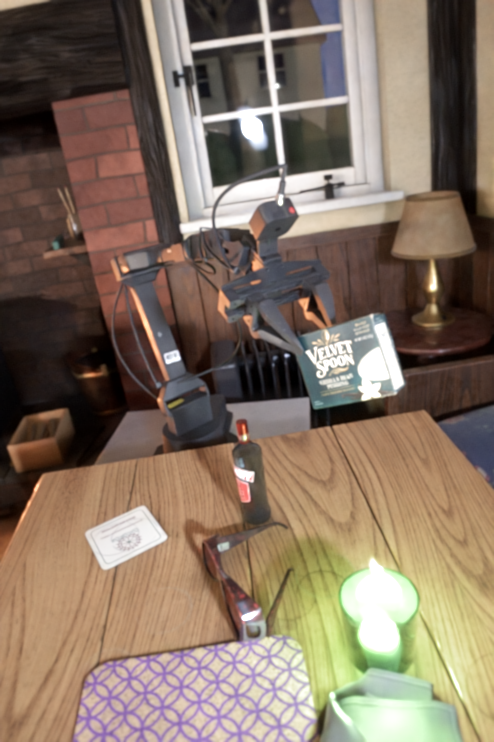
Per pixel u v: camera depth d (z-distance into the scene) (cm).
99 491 81.5
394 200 167.6
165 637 54.2
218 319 182.6
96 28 141.3
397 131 162.8
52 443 202.7
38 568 66.7
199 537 68.3
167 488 79.8
